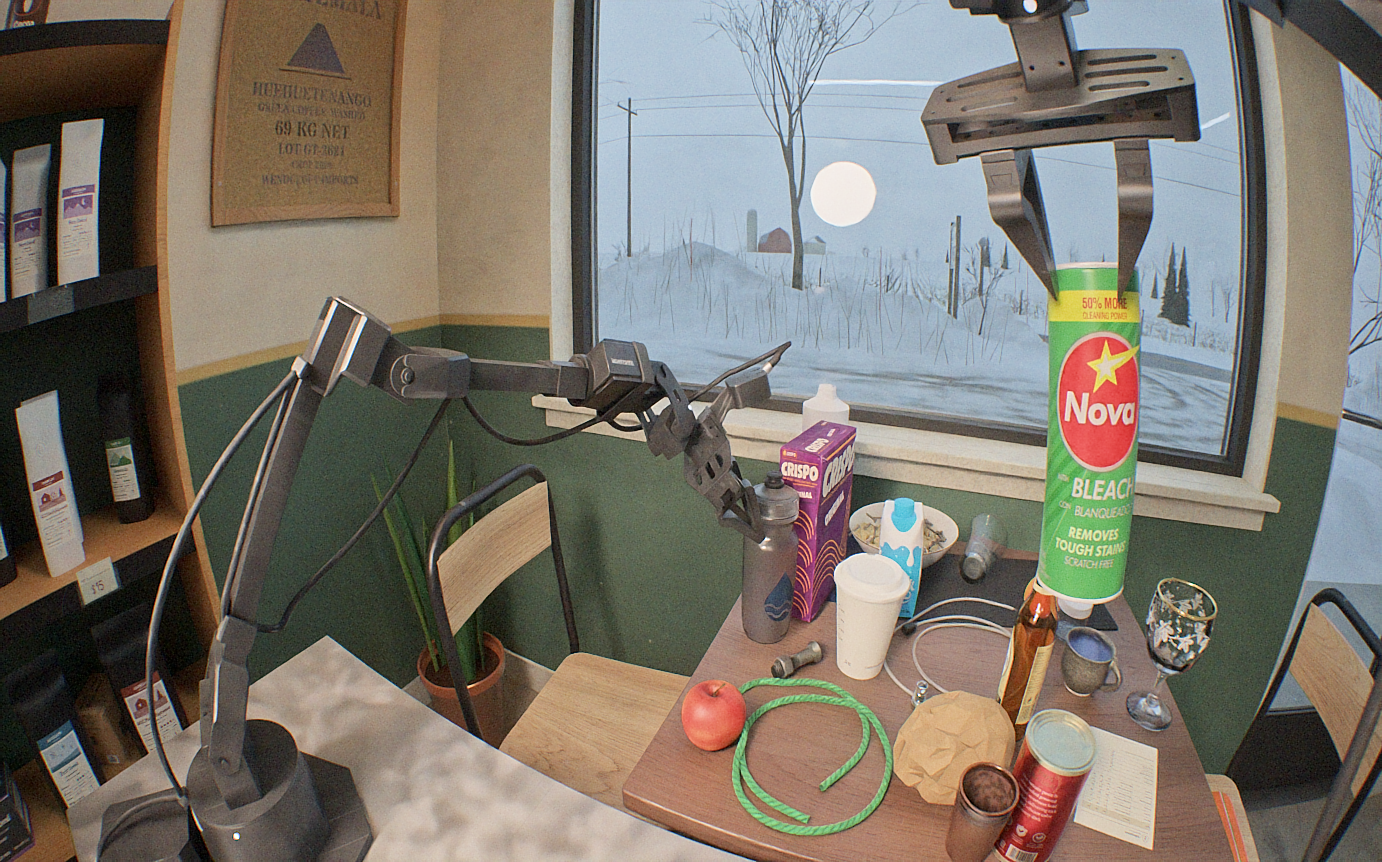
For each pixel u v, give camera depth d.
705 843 1.152
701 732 0.499
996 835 0.335
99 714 0.463
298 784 0.321
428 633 1.328
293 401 0.318
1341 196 0.428
